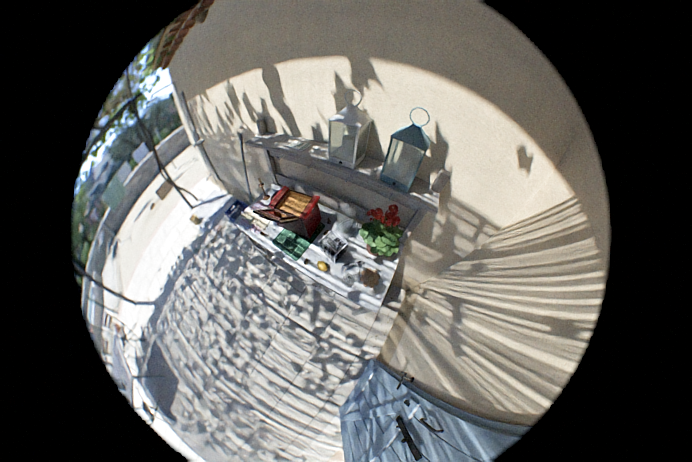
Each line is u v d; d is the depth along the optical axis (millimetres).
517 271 338
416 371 620
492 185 439
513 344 200
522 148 244
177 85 562
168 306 1196
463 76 221
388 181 580
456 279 804
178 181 2584
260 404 859
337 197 1009
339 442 649
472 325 466
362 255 931
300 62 406
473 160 431
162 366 624
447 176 513
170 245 1689
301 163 904
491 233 587
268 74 487
